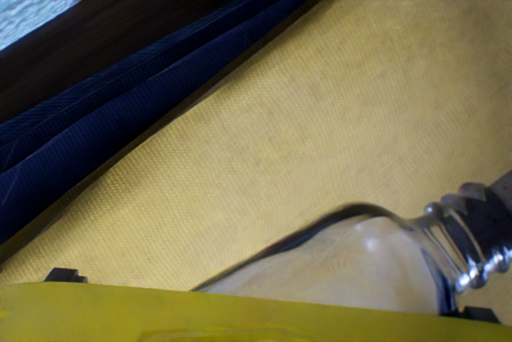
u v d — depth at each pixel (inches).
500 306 18.29
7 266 14.02
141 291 8.31
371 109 15.36
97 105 14.86
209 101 14.30
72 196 14.44
